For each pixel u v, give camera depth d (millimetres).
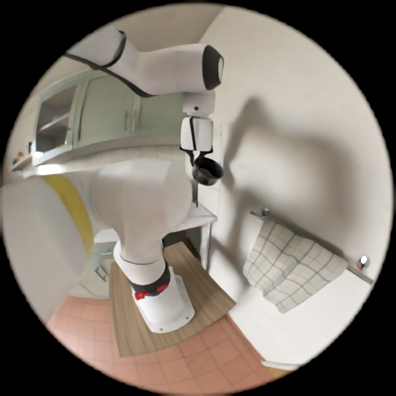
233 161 398
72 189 55
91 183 91
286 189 215
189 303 205
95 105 296
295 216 194
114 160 707
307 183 156
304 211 169
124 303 169
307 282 98
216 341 306
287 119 155
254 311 287
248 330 279
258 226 321
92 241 76
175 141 764
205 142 274
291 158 184
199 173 329
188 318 163
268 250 221
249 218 360
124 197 87
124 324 106
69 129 249
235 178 406
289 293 131
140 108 452
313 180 140
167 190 94
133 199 88
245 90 226
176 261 374
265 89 163
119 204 88
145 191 89
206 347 261
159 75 80
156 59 55
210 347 258
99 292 416
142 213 93
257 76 155
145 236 111
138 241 112
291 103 122
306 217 164
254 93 203
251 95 217
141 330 106
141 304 143
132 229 100
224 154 443
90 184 90
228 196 467
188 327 137
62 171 451
